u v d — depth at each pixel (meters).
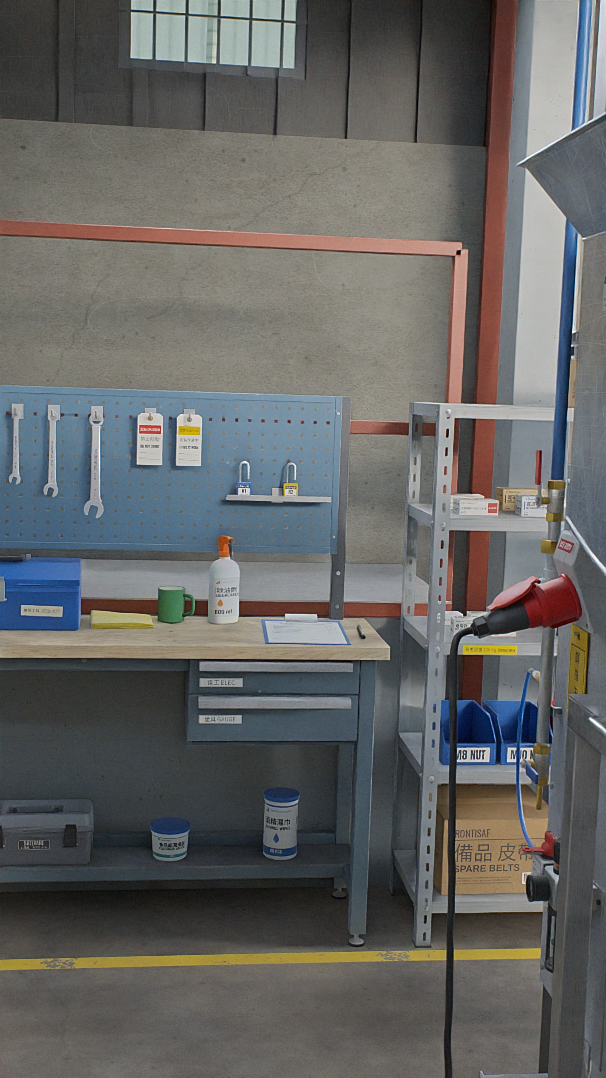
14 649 3.293
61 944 3.489
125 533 3.658
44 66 4.374
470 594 4.703
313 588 4.036
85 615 3.719
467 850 3.575
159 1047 2.971
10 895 3.805
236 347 4.524
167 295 4.474
